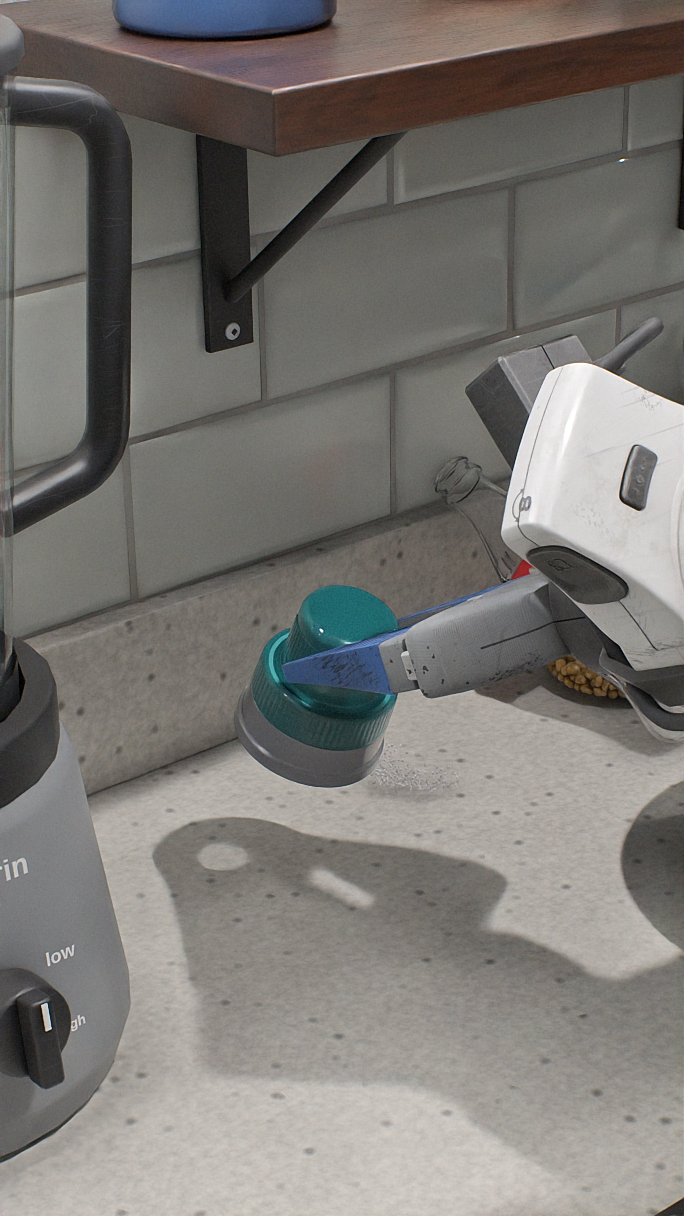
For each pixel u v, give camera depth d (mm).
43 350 917
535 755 1026
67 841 762
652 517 687
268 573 1024
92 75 780
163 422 969
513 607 744
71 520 955
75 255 913
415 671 745
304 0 779
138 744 1005
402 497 1078
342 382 1031
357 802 989
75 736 980
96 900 786
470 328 1071
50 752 759
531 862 940
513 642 743
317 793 997
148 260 939
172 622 995
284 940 889
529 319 1094
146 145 918
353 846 954
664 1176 755
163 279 945
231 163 942
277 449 1016
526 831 964
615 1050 820
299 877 932
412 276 1036
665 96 1104
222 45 769
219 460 997
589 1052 819
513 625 743
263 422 1006
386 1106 792
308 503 1039
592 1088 799
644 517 685
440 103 746
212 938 891
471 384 755
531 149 1058
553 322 1108
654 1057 815
